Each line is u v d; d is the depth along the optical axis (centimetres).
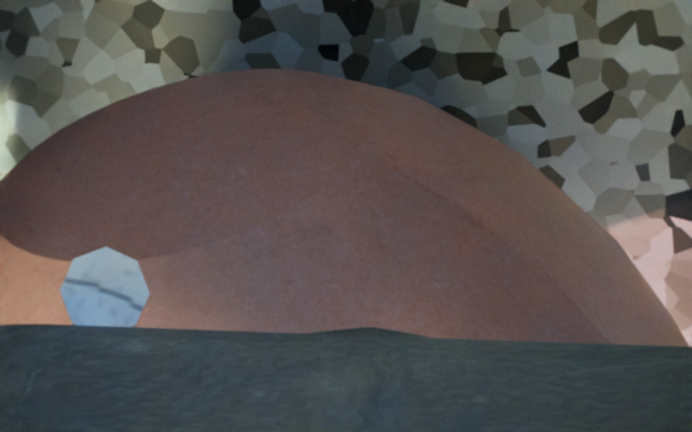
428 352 5.0
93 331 5.1
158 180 11.4
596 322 11.7
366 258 11.0
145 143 11.7
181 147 11.6
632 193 15.3
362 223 11.2
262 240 11.0
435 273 11.1
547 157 15.2
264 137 11.6
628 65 14.8
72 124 12.7
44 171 12.0
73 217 11.4
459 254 11.3
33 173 12.1
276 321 10.8
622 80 14.9
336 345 5.0
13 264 11.4
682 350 5.1
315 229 11.1
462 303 11.1
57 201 11.6
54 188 11.7
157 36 15.1
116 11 15.1
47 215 11.5
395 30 14.9
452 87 15.1
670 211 15.3
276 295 10.8
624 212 15.4
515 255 11.5
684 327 15.7
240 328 10.7
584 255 12.0
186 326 10.8
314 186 11.3
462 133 12.3
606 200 15.3
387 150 11.7
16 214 11.7
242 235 11.0
